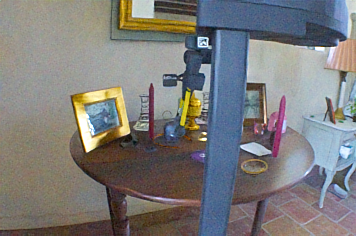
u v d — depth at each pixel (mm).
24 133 924
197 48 692
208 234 282
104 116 799
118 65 1036
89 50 964
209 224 277
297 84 1560
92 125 744
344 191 1563
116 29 962
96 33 957
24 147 937
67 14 883
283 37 228
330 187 1645
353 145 1609
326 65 1536
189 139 863
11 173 931
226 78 230
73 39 923
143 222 1296
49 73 915
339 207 1434
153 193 509
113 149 744
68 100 979
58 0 850
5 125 877
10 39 805
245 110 1057
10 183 937
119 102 866
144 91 1118
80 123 687
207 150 256
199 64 676
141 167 632
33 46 857
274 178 583
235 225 1343
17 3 777
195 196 503
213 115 241
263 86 1075
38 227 1044
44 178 1009
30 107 912
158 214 1325
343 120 1520
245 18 198
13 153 919
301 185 1794
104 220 1194
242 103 236
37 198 1013
